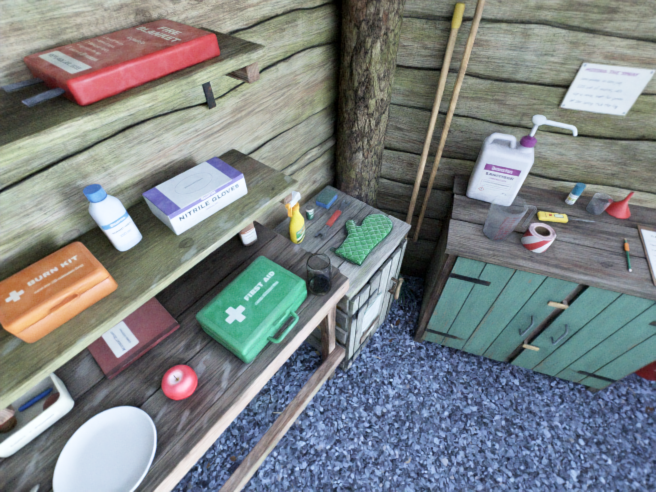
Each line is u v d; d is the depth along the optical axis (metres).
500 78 1.248
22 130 0.483
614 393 1.717
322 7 1.093
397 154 1.587
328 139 1.484
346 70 1.176
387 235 1.354
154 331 0.952
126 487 0.710
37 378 0.586
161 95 0.588
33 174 0.688
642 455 1.536
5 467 0.748
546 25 1.087
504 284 1.318
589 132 1.264
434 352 1.868
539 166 1.415
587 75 1.132
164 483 0.734
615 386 1.762
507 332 1.539
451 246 1.249
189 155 0.943
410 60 1.273
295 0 0.986
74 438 0.765
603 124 1.229
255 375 0.882
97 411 0.825
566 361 1.562
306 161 1.404
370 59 1.104
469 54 1.148
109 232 0.716
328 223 1.399
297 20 1.027
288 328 0.936
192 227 0.817
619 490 1.449
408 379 1.769
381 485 1.465
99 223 0.696
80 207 0.776
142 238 0.793
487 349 1.697
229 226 0.819
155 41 0.607
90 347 0.920
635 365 1.431
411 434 1.606
